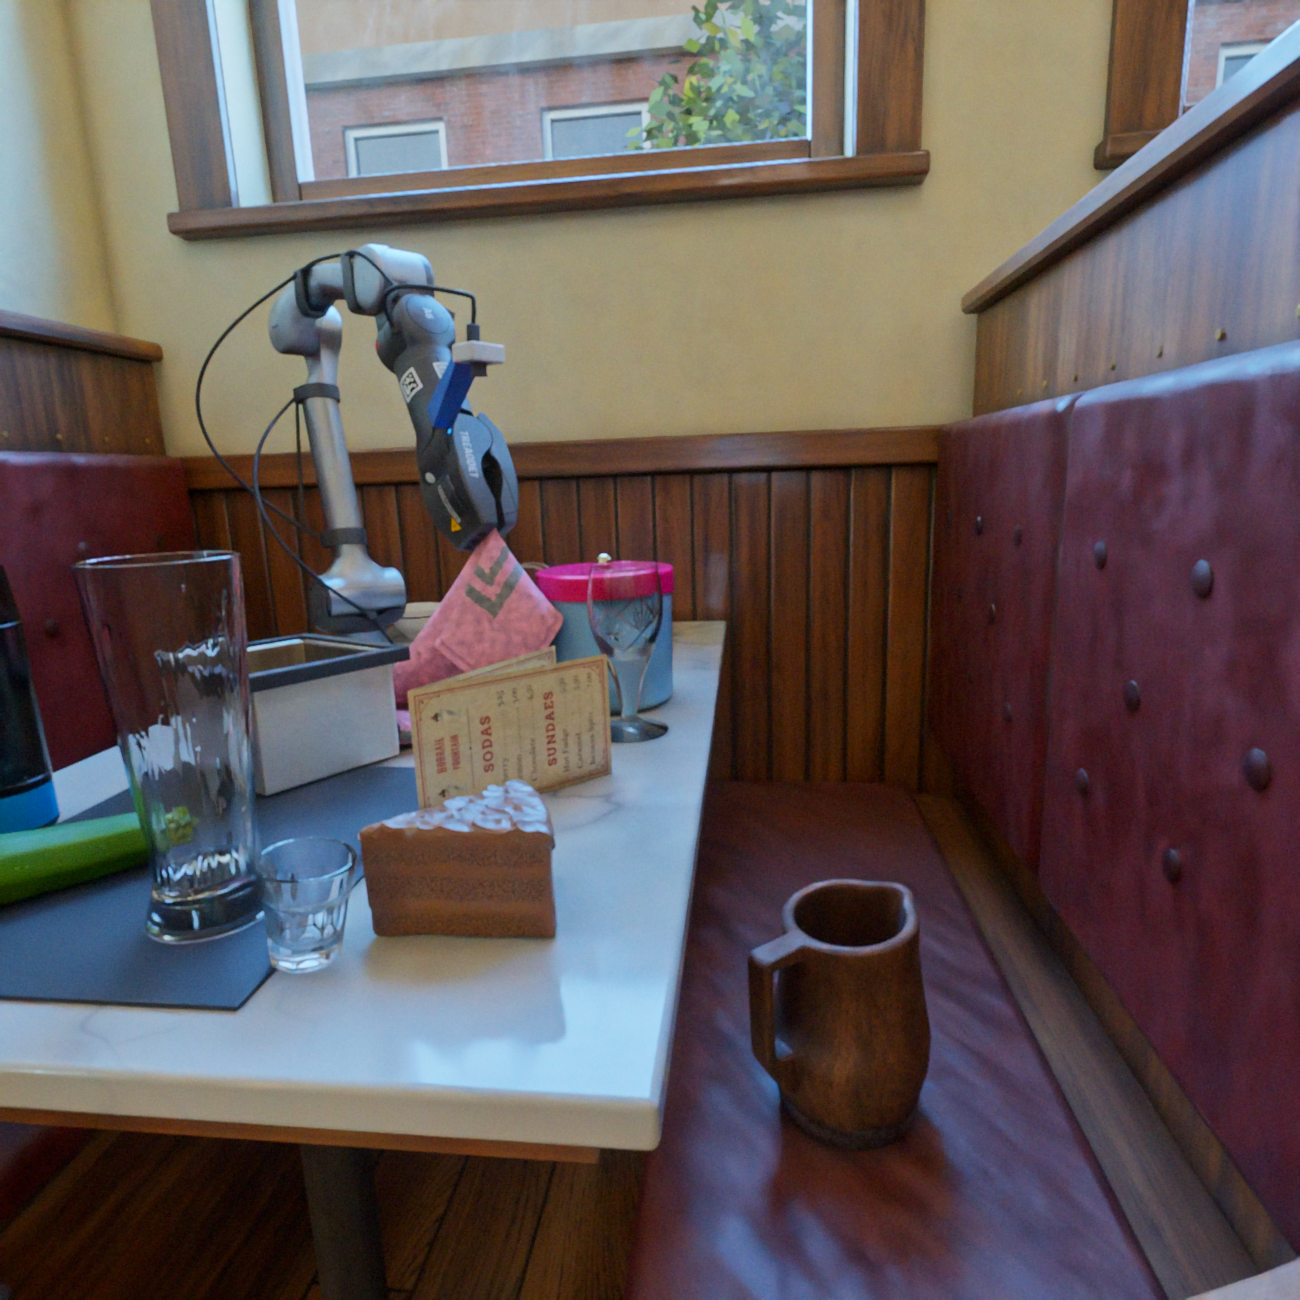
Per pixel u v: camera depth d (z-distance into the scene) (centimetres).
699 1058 75.1
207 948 45.0
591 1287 103.5
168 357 144.7
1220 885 51.1
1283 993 45.1
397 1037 37.7
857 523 136.2
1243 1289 32.2
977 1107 68.2
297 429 106.6
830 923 70.9
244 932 46.5
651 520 140.2
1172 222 67.7
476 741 61.7
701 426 136.2
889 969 61.1
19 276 125.2
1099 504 68.2
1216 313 61.5
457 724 60.6
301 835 59.2
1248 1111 48.4
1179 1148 67.7
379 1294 68.9
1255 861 47.5
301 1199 110.6
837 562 137.9
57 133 132.4
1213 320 61.9
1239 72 54.2
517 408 139.2
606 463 137.2
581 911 48.0
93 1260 75.8
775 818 126.3
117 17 133.6
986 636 101.0
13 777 59.4
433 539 145.6
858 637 140.2
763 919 98.0
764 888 105.2
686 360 134.3
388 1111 34.7
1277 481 45.2
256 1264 100.5
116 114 136.9
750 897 103.1
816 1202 59.9
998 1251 55.7
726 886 106.1
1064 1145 64.1
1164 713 57.8
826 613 140.0
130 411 137.5
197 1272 89.9
